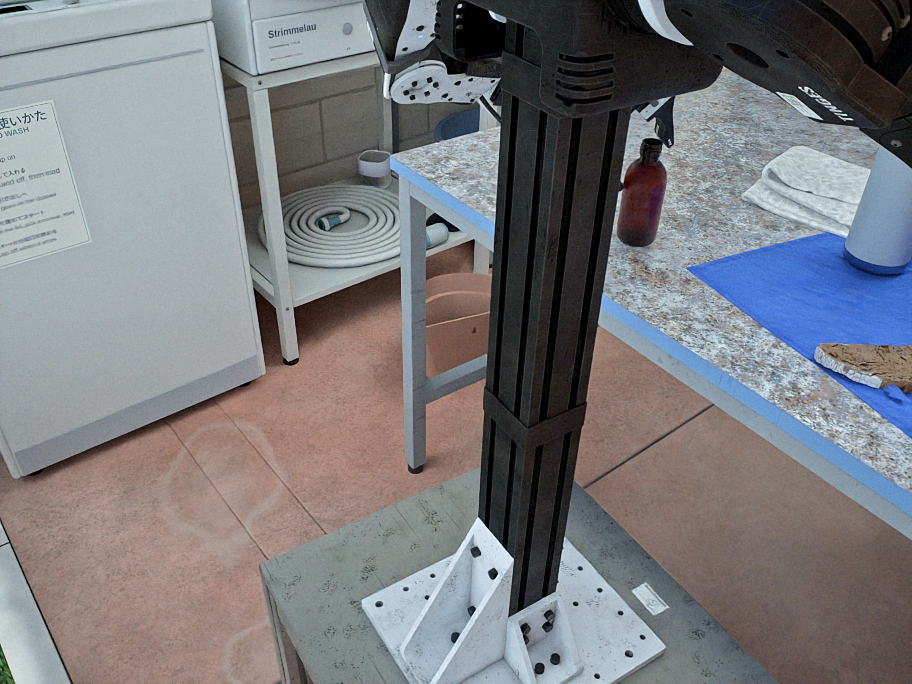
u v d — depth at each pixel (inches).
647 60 17.36
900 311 37.92
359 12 64.06
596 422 72.76
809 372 34.10
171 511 63.46
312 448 69.43
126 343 64.40
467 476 41.58
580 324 24.48
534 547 29.47
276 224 69.59
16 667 52.49
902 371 33.40
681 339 35.84
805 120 57.56
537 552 29.79
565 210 21.46
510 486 28.01
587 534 38.65
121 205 58.60
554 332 23.79
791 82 14.33
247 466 67.56
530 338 23.47
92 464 67.39
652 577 36.70
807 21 12.48
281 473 66.99
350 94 95.38
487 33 21.68
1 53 48.98
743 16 12.72
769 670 53.34
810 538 62.41
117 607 56.33
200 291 66.41
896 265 39.67
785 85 14.74
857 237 40.02
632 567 37.13
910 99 13.70
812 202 44.94
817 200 45.13
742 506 64.96
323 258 80.16
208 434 70.58
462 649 30.61
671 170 50.21
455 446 69.95
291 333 76.68
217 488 65.54
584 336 24.47
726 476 67.62
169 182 60.08
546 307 22.69
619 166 21.27
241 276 68.25
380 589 35.92
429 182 48.38
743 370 34.13
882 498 30.11
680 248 42.38
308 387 75.97
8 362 58.94
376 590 35.88
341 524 62.75
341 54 64.89
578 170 20.53
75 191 55.98
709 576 59.39
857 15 12.49
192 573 58.77
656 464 68.62
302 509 63.90
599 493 65.84
